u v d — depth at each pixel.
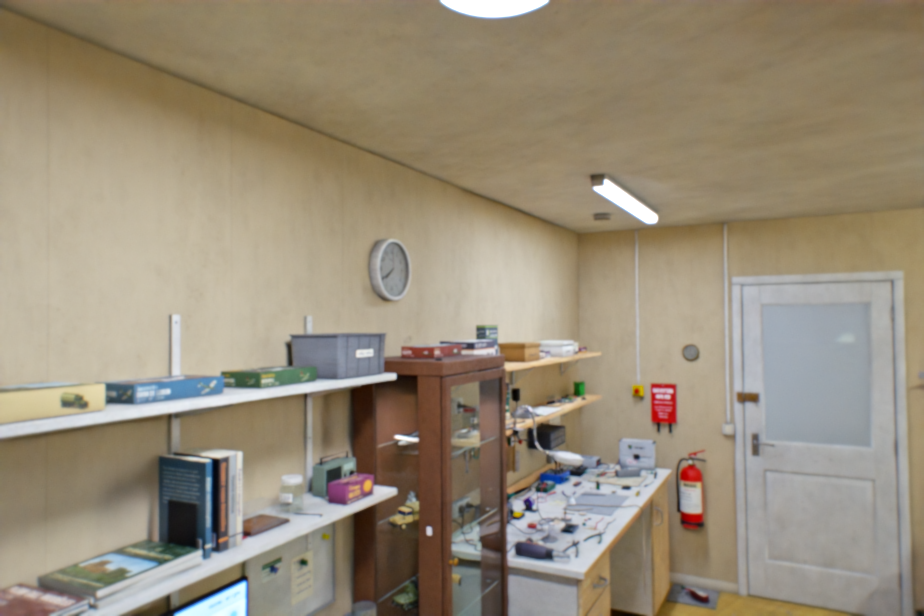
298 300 2.206
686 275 4.640
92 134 1.577
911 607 4.015
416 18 1.453
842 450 4.199
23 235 1.435
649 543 3.951
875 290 4.130
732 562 4.480
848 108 2.110
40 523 1.458
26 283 1.438
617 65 1.730
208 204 1.878
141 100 1.695
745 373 4.460
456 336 3.213
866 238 4.154
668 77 1.819
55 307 1.492
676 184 3.241
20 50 1.439
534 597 2.752
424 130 2.293
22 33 1.443
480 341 2.950
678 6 1.412
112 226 1.617
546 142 2.460
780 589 4.349
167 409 1.447
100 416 1.310
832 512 4.223
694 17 1.464
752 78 1.836
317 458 2.279
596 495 3.728
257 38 1.551
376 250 2.579
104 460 1.590
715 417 4.540
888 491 4.086
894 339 4.080
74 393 1.292
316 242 2.293
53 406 1.256
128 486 1.644
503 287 3.734
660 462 4.703
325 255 2.335
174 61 1.685
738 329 4.470
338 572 2.372
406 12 1.425
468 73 1.774
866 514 4.140
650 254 4.756
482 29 1.510
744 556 4.436
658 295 4.726
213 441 1.880
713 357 4.551
